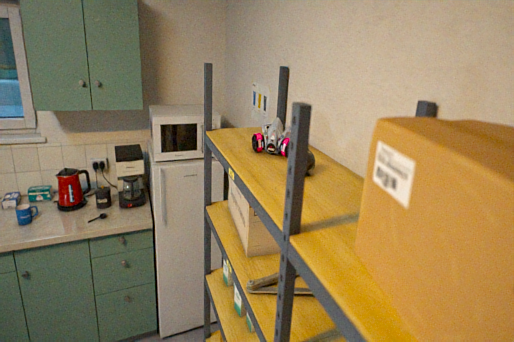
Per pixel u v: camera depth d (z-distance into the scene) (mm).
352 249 715
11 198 2116
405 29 931
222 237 1364
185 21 2425
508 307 350
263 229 1244
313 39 1387
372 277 628
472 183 399
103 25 1936
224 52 2615
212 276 1709
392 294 563
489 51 720
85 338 2153
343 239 749
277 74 1736
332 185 1031
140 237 2126
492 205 372
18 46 2092
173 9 2368
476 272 391
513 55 676
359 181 1078
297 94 1545
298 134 678
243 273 1166
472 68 758
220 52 2601
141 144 2525
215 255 2386
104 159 2396
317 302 1062
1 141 2118
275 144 1223
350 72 1170
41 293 1952
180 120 2047
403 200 537
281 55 1679
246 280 1133
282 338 829
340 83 1229
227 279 1633
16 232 1873
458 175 421
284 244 765
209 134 1451
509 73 685
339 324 572
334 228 791
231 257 1245
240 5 2216
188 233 2240
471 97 764
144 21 2308
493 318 367
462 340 410
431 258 469
